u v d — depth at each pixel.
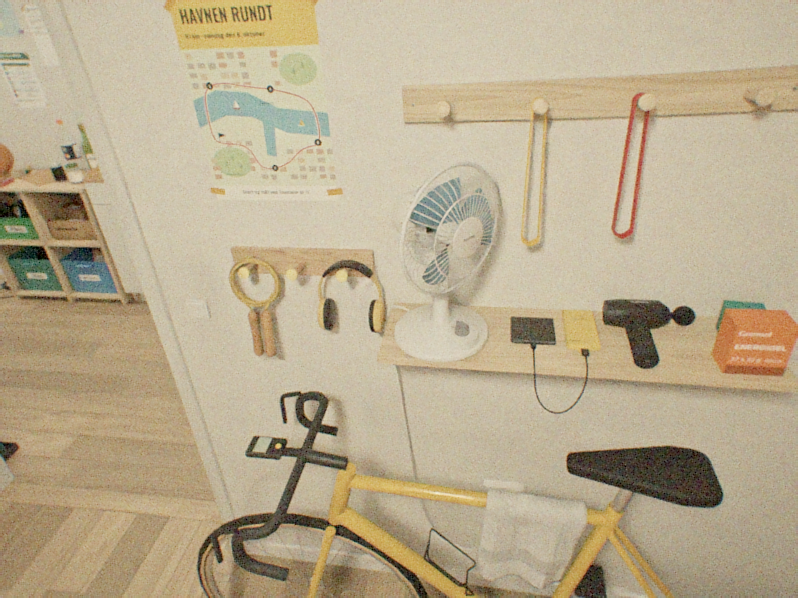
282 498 1.158
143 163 1.300
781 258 1.147
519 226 1.211
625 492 1.128
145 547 2.130
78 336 3.389
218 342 1.557
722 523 1.562
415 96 1.091
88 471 2.472
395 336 1.228
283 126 1.189
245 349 1.552
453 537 1.820
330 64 1.105
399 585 1.929
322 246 1.330
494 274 1.284
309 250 1.325
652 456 1.111
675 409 1.391
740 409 1.356
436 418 1.558
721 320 1.162
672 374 1.084
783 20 0.943
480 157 1.147
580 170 1.124
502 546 1.257
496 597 1.874
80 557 2.120
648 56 1.000
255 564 1.165
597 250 1.208
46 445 2.629
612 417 1.441
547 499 1.205
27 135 3.523
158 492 2.343
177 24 1.120
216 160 1.260
